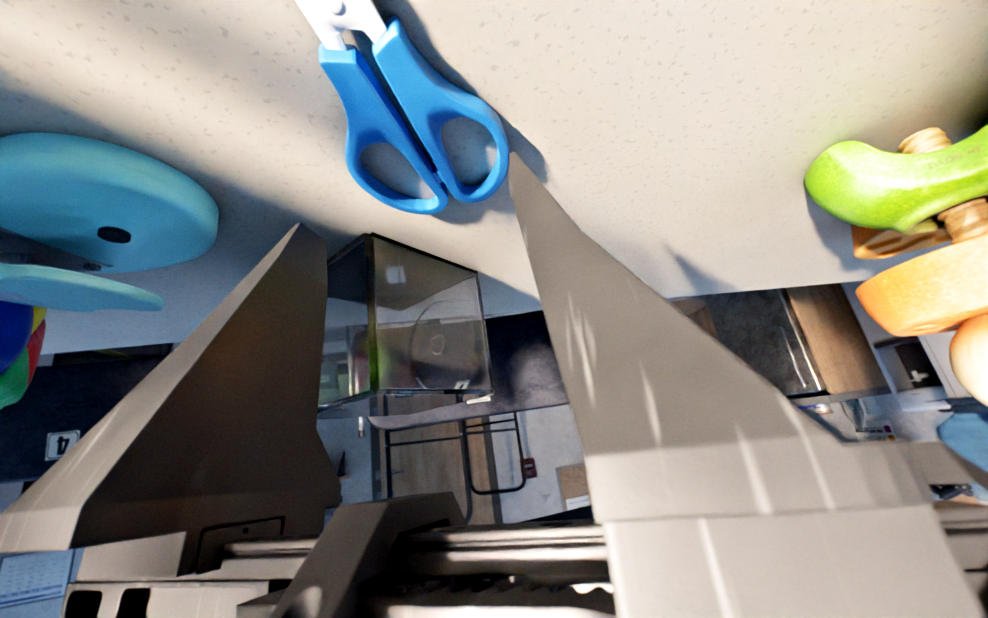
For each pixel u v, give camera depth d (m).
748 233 0.238
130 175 0.114
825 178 0.169
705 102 0.131
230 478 0.082
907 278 0.140
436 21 0.094
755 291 2.286
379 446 3.273
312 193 0.146
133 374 0.781
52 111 0.101
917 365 1.860
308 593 0.051
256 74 0.100
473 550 0.063
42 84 0.095
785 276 0.335
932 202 0.147
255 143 0.120
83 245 0.131
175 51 0.092
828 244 0.276
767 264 0.299
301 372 0.102
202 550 0.075
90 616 0.088
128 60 0.092
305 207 0.154
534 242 0.065
